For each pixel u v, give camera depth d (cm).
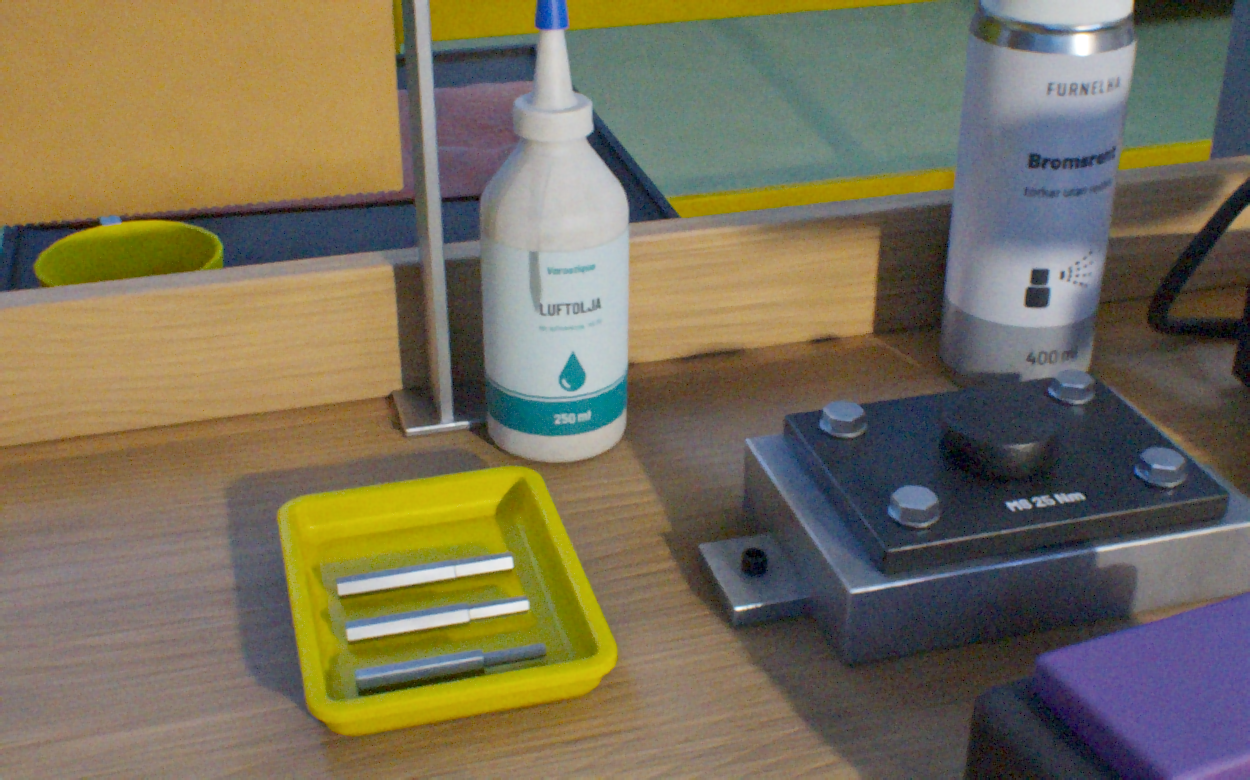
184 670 52.2
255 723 49.8
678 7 263.4
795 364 71.0
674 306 70.1
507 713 50.2
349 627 52.4
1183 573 54.3
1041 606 53.2
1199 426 65.9
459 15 254.4
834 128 373.2
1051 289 65.4
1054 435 54.6
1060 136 62.3
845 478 54.7
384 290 66.2
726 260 69.8
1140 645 44.0
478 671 51.1
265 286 64.7
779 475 56.9
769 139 366.8
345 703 48.1
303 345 66.3
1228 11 460.9
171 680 51.7
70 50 43.6
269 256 101.1
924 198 72.0
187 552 58.2
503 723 49.8
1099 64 61.3
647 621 54.4
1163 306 69.0
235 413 66.8
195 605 55.3
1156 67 413.8
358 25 45.3
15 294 63.5
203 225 105.7
